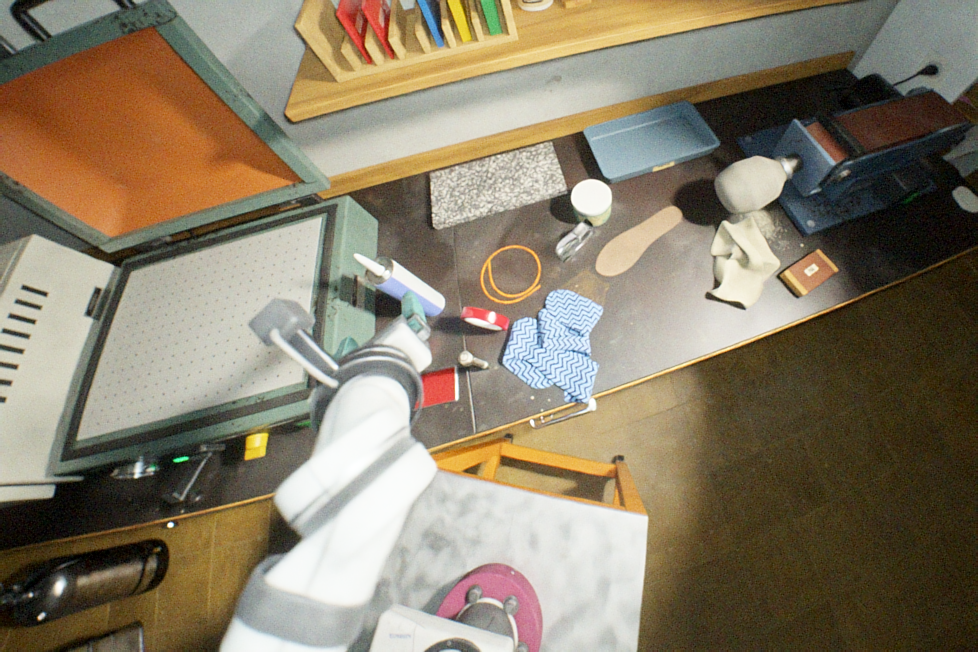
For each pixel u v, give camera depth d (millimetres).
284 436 612
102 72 484
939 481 1159
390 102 781
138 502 546
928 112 712
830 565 1062
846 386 1361
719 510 1171
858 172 705
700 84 1007
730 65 1008
